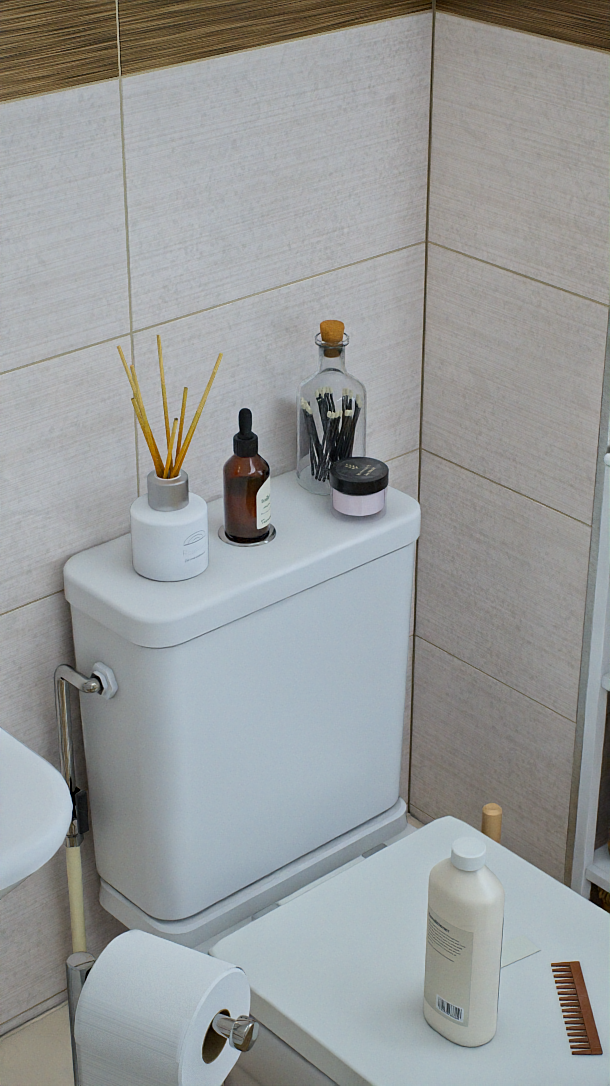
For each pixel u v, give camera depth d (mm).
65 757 1982
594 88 1886
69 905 2130
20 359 1818
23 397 1836
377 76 1994
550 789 2266
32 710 1988
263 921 1996
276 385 2056
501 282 2065
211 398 2000
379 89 2003
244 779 1997
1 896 1449
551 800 2271
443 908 1778
